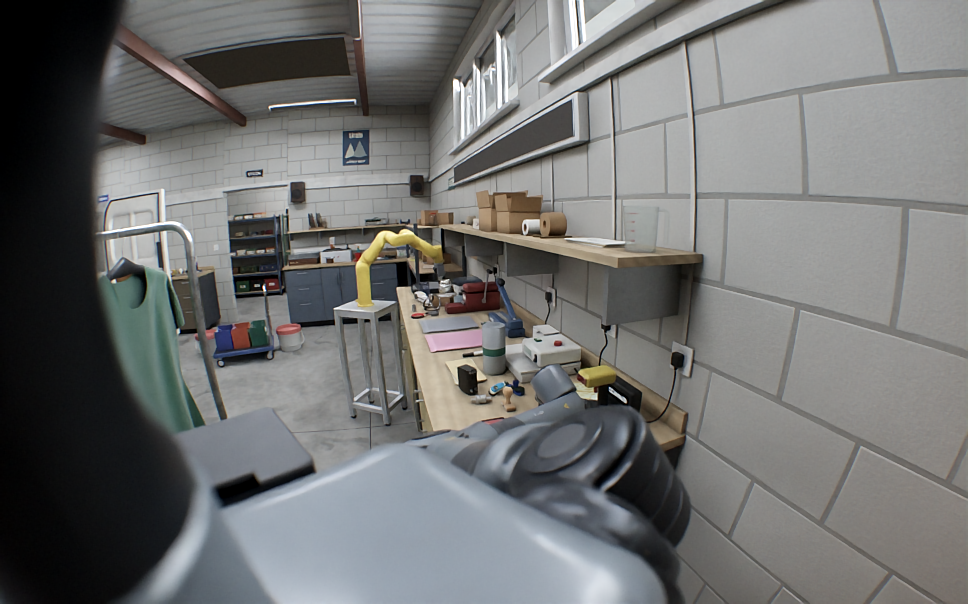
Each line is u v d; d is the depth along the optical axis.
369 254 2.543
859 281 0.485
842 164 0.489
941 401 0.303
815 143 0.538
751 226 0.735
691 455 0.939
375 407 2.620
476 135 2.866
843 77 0.436
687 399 0.969
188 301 4.356
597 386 1.046
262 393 2.958
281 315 5.622
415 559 0.103
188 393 0.977
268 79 3.473
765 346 0.713
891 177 0.394
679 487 0.195
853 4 0.351
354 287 5.095
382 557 0.102
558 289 1.749
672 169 0.968
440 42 3.288
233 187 4.793
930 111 0.285
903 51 0.295
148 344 0.767
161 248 2.530
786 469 0.624
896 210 0.395
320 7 2.248
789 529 0.578
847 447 0.484
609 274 0.903
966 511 0.190
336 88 4.280
